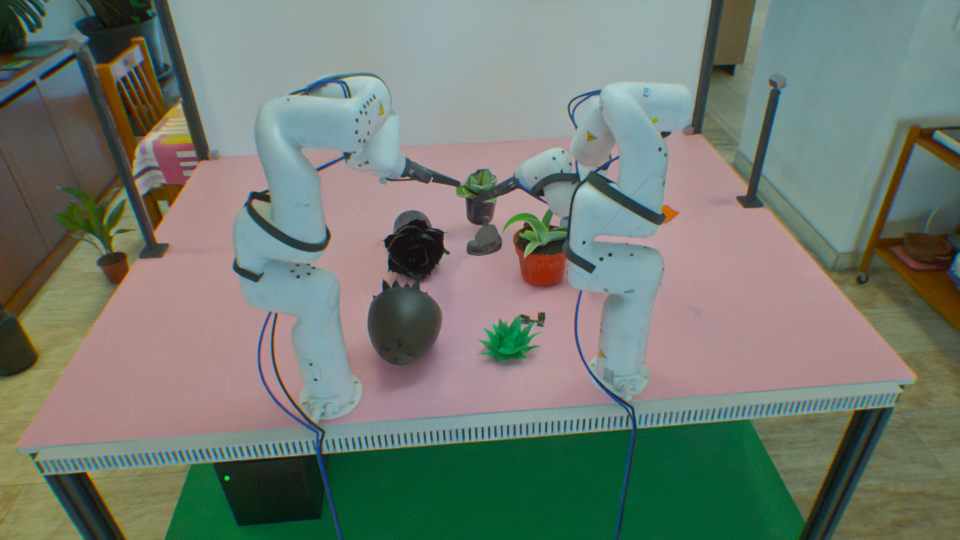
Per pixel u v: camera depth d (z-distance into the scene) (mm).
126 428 1256
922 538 1993
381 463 1983
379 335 1304
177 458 1235
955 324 2498
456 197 2006
